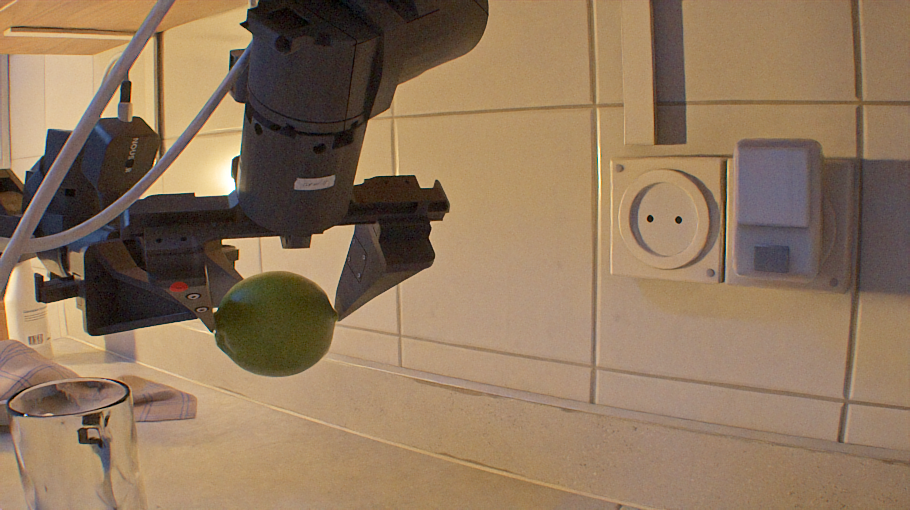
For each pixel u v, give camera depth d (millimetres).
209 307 381
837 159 442
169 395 822
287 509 559
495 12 590
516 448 610
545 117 576
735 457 492
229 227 356
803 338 472
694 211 481
